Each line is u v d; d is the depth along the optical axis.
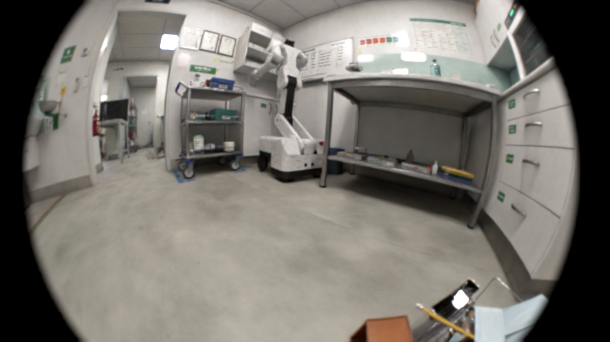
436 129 1.122
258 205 0.877
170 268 0.333
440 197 1.093
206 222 0.639
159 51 1.765
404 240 0.576
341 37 1.494
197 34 1.111
